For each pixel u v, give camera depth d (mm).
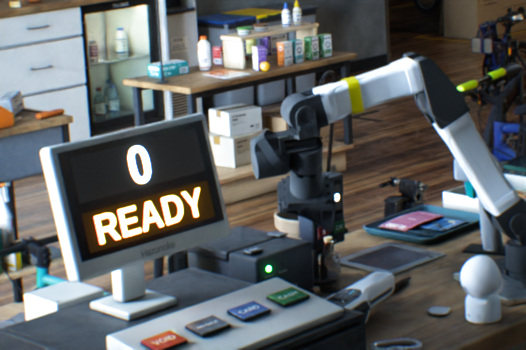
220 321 2145
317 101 2496
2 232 4874
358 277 2765
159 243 2260
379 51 10985
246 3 9969
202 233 2320
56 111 4802
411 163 7812
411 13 13919
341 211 2741
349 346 2211
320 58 7515
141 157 2257
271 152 2494
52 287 2483
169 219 2277
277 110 7674
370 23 10882
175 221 2285
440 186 7290
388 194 7185
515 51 8983
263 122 7574
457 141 2574
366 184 7407
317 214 2621
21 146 4686
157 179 2272
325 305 2237
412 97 9679
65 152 2165
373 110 9307
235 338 2111
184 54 9119
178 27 9061
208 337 2108
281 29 7486
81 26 8266
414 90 2533
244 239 2631
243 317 2163
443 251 2904
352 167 7789
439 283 2705
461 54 11345
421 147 8183
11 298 5849
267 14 9552
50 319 2286
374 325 2496
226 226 2355
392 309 2574
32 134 4711
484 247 2881
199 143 2340
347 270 2812
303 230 2711
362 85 2519
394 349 2353
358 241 3004
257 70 7241
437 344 2391
